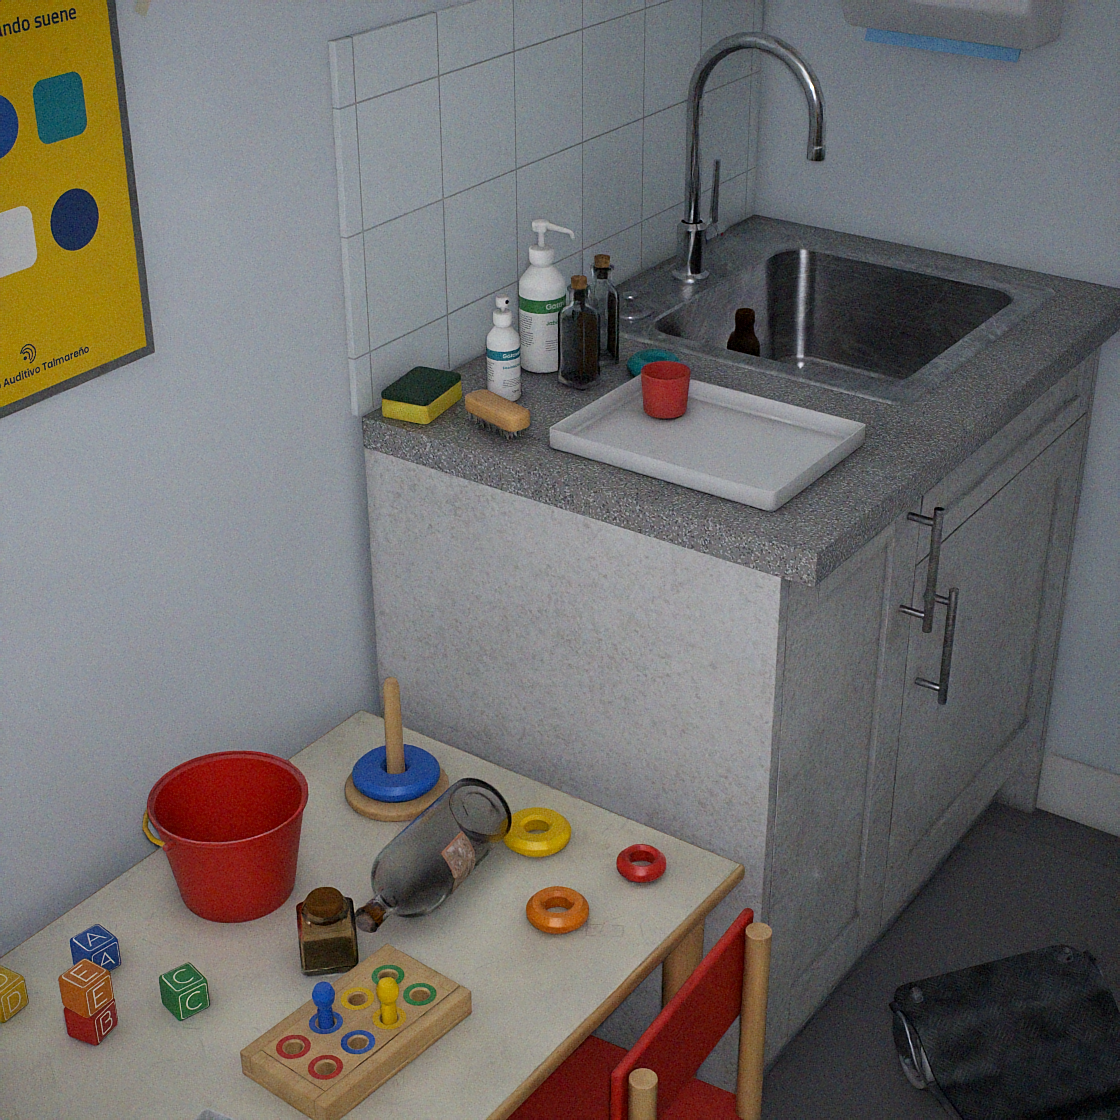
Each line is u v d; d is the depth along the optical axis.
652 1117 1.765
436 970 1.936
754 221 2.901
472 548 2.229
